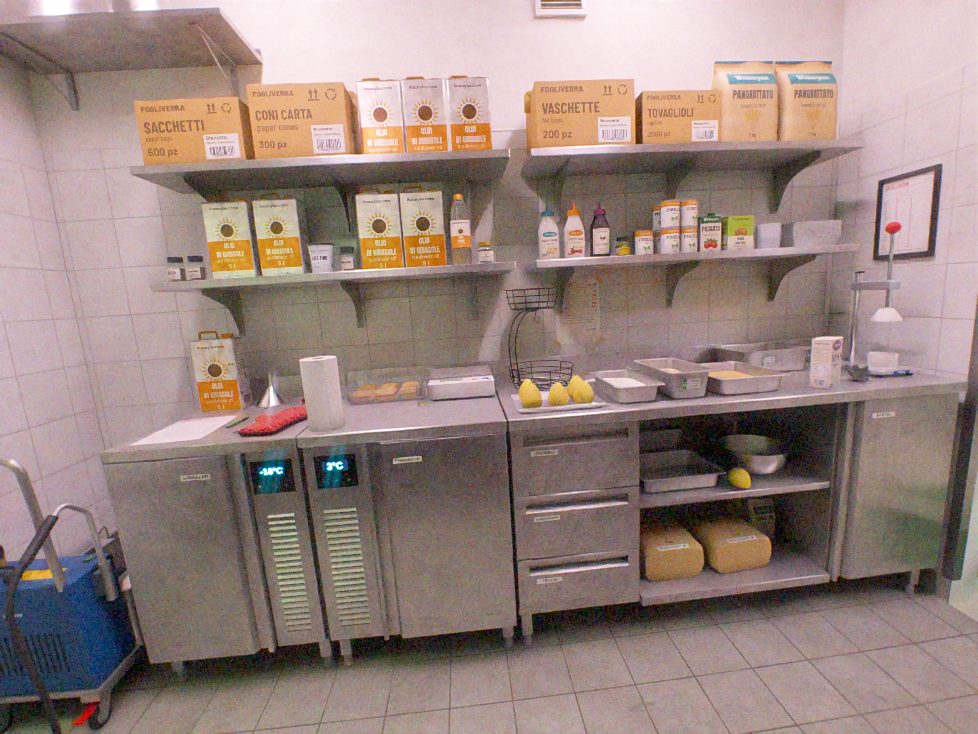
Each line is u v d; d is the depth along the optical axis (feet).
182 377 6.291
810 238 5.963
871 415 4.931
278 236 5.426
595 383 6.031
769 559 5.617
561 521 4.825
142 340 6.160
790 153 5.699
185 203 5.915
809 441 5.452
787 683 4.491
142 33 4.891
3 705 4.369
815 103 5.685
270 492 4.489
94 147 5.721
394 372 6.424
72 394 5.891
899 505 5.164
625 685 4.618
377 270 5.312
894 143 5.671
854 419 5.001
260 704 4.631
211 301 6.153
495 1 5.833
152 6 4.875
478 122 5.429
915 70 5.333
